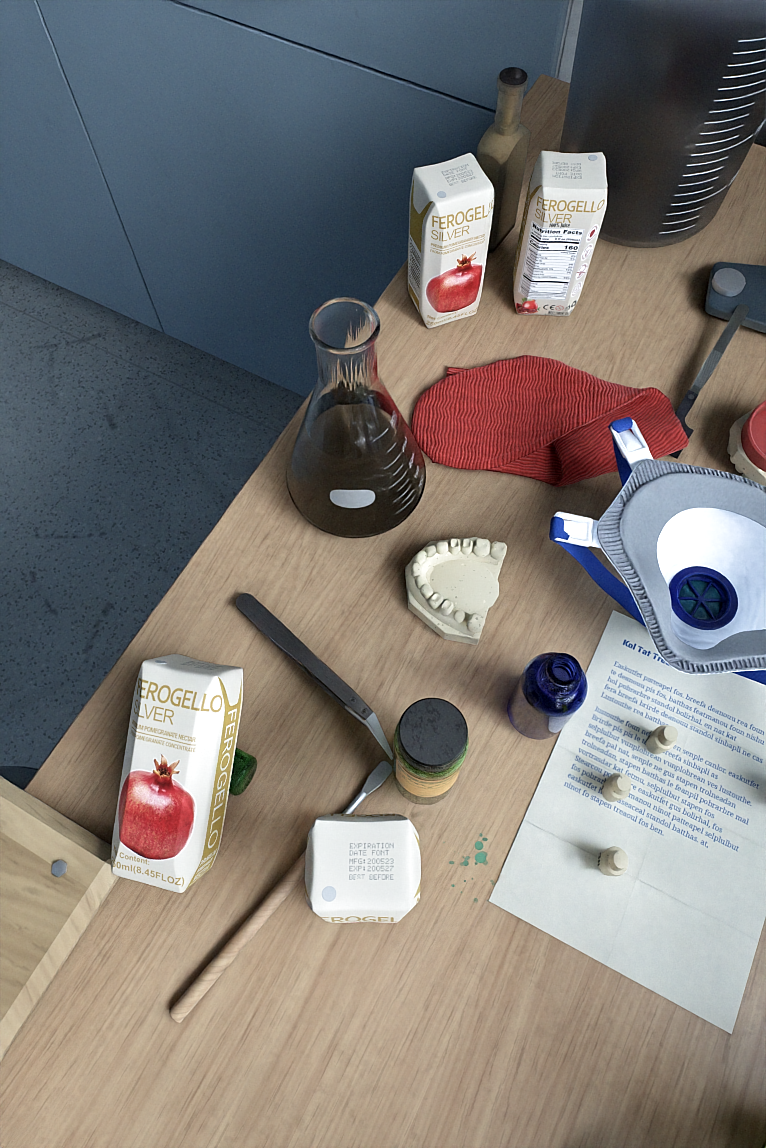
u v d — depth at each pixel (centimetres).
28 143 116.6
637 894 39.1
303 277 110.5
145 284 133.8
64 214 127.8
